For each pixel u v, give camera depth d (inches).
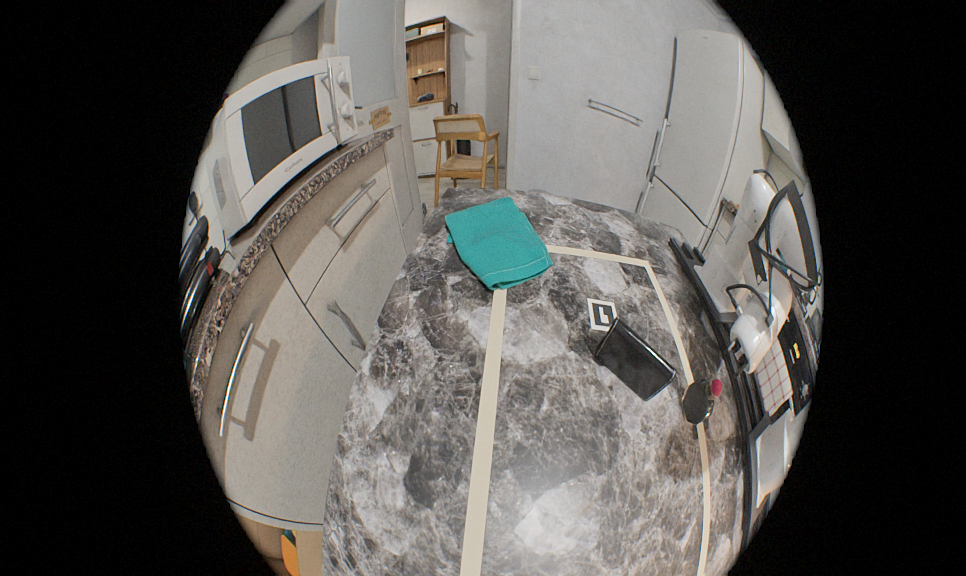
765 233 3.29
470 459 6.78
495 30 59.44
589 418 7.77
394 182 45.17
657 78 28.86
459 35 60.63
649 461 6.09
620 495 5.45
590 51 30.20
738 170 16.91
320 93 9.31
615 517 4.88
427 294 11.85
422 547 4.25
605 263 14.26
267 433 4.91
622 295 12.32
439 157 58.66
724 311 10.01
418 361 9.25
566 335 10.44
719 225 25.48
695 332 10.31
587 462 6.59
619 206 58.84
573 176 54.78
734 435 4.89
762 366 10.47
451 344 9.94
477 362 9.43
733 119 11.23
